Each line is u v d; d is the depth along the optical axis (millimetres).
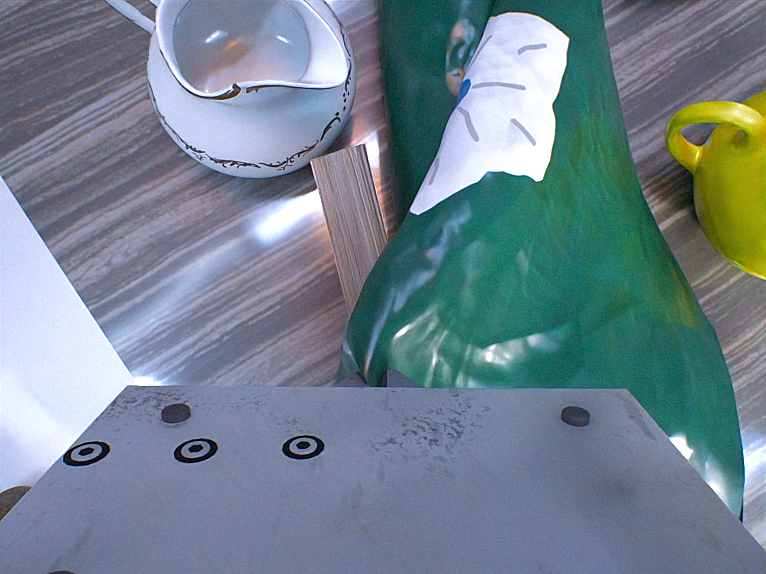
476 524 91
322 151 285
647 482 101
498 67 220
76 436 317
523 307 235
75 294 316
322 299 326
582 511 94
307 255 325
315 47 233
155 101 268
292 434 116
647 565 82
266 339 324
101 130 316
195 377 321
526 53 221
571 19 233
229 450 110
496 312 225
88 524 90
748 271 304
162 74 258
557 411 126
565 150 224
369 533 89
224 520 91
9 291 313
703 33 341
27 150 313
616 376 254
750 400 345
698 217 314
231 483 100
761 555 84
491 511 94
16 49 312
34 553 84
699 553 85
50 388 316
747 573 81
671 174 340
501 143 205
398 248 194
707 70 341
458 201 197
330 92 267
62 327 316
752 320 345
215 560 83
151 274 318
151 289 319
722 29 342
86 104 315
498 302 223
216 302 321
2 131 312
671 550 85
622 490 99
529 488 100
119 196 317
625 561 83
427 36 263
